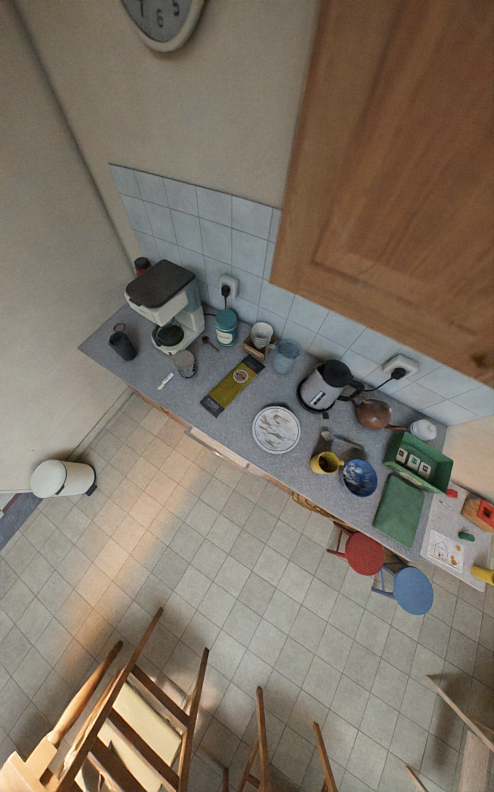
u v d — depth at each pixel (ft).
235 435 2.824
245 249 2.449
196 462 5.510
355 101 0.619
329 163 0.783
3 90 1.734
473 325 0.965
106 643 3.934
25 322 2.973
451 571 3.249
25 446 3.952
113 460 5.494
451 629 4.015
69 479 4.365
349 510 2.448
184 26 1.153
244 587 4.396
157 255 3.379
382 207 0.807
